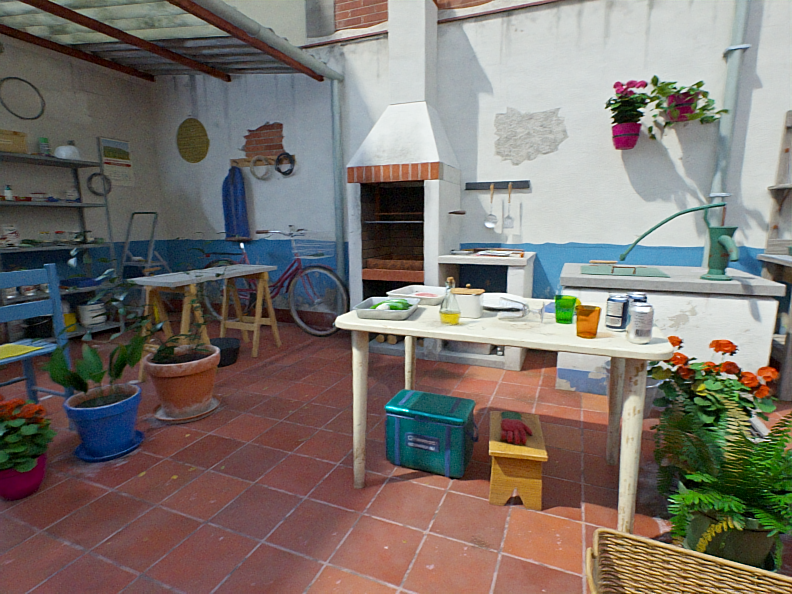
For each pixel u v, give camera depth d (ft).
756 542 4.052
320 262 13.866
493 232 11.612
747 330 7.504
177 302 16.642
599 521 5.002
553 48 10.327
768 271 9.264
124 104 14.505
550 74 10.446
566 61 10.270
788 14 8.649
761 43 8.880
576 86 10.280
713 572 3.457
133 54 12.842
